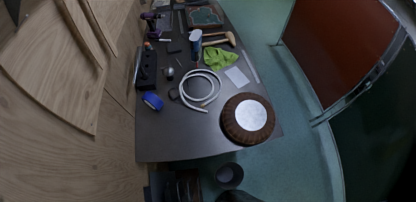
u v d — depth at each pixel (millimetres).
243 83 872
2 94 81
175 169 1284
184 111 780
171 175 1098
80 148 282
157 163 967
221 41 1071
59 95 238
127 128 633
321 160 1104
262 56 2194
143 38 1191
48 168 145
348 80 942
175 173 1225
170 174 1081
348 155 780
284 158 1243
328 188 821
